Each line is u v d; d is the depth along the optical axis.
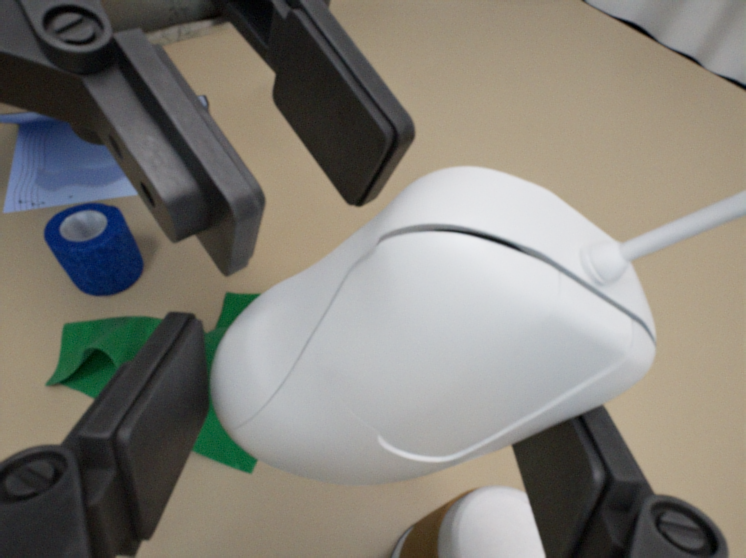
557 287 0.066
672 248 0.430
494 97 0.564
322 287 0.084
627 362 0.075
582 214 0.450
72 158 0.446
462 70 0.597
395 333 0.072
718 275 0.414
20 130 0.465
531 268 0.066
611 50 0.657
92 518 0.078
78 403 0.306
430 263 0.066
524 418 0.085
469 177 0.071
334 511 0.278
